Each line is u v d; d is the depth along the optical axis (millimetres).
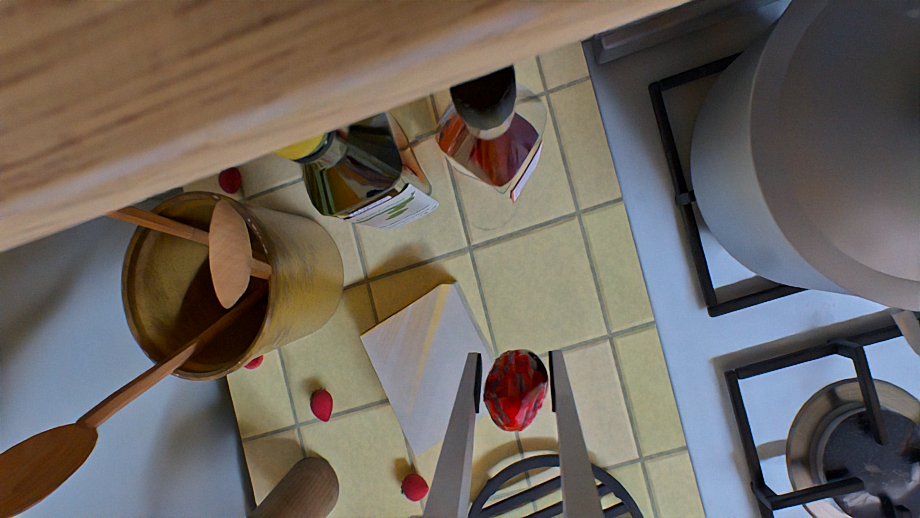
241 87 100
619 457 474
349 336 510
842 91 314
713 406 503
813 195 323
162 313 394
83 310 413
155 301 390
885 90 309
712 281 504
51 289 389
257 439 523
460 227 496
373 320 507
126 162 103
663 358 470
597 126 479
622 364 475
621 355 475
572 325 481
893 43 309
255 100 99
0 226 112
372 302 507
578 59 482
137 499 417
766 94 331
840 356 488
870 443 460
